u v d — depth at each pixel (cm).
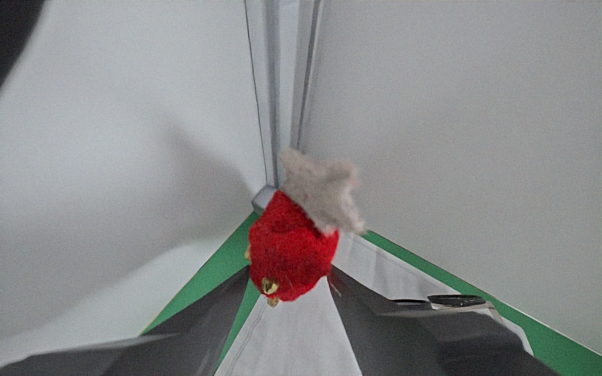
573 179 8.1
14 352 5.9
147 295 10.9
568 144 7.4
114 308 9.0
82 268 6.7
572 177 8.1
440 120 9.4
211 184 11.5
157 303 12.3
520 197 10.0
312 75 10.5
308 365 12.2
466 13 6.5
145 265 9.6
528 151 8.3
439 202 13.3
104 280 7.7
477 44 6.9
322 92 12.0
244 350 12.3
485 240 13.5
